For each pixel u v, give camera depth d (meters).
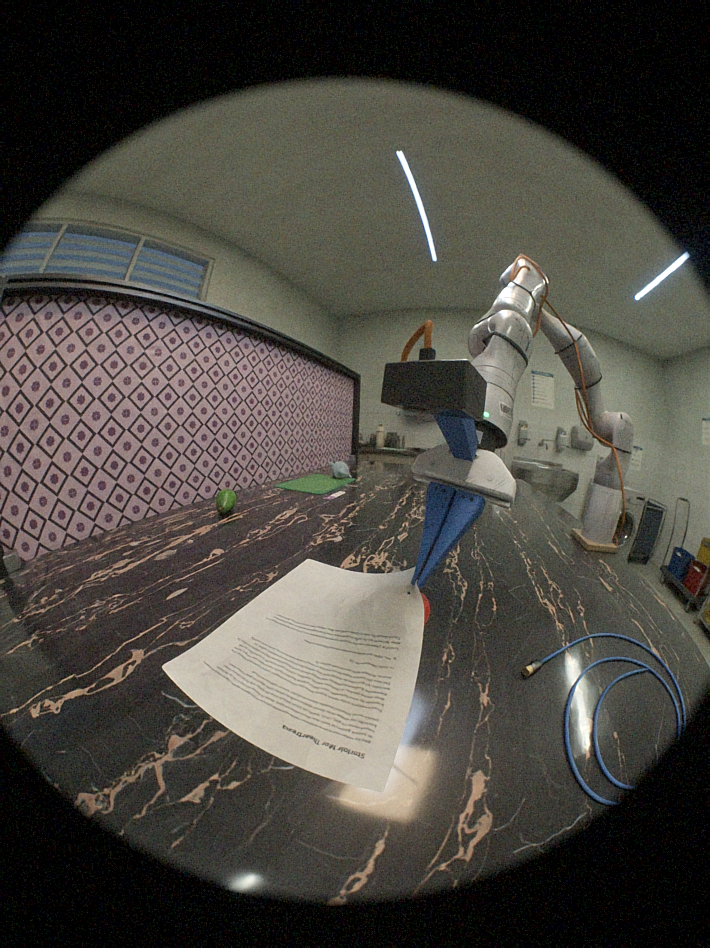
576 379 0.323
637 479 1.363
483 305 1.812
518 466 1.966
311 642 0.211
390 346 2.511
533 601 0.248
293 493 0.788
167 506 0.559
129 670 0.122
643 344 0.788
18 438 0.146
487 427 0.217
